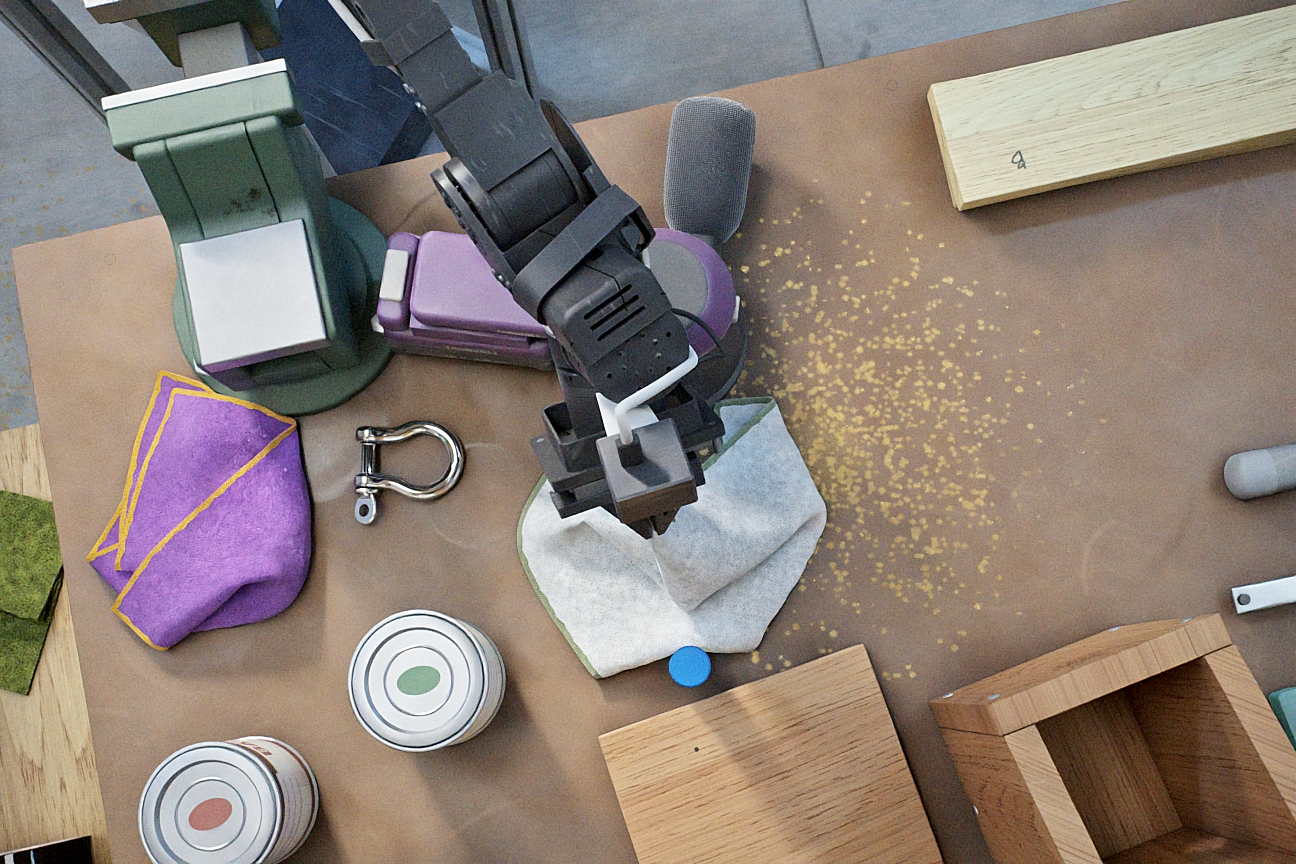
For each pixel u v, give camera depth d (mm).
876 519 1034
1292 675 1017
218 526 1013
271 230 943
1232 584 1027
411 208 1070
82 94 1593
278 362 990
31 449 1223
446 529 1032
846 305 1059
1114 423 1046
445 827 999
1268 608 1025
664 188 1024
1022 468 1040
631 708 1013
